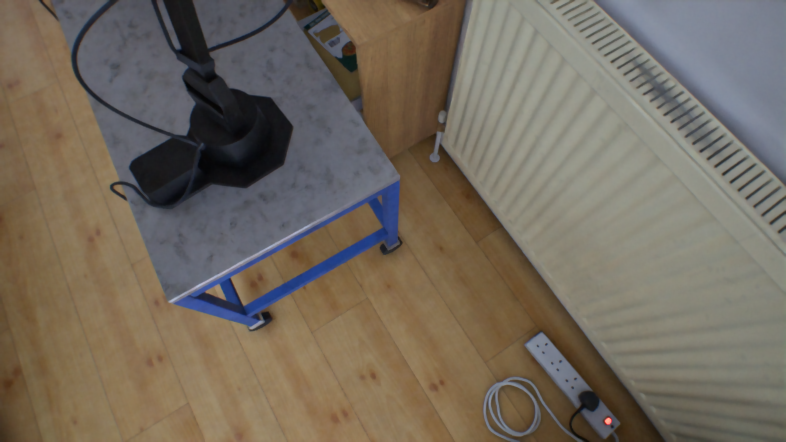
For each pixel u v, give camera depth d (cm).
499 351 118.8
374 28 82.8
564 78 63.9
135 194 77.5
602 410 110.6
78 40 54.9
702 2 49.2
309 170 79.6
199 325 120.6
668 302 70.1
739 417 67.9
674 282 65.9
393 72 96.2
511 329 121.0
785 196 49.2
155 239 74.4
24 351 117.3
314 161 80.3
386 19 83.7
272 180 78.8
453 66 110.1
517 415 112.8
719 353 65.3
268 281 125.4
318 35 107.4
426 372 116.6
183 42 59.1
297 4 118.9
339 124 83.4
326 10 110.0
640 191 62.6
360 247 108.5
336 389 114.8
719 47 50.1
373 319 121.7
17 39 158.4
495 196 108.3
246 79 87.2
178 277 71.9
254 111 74.7
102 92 85.7
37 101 148.1
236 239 74.5
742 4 45.6
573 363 117.7
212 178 77.8
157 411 112.2
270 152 79.9
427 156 141.3
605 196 70.5
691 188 53.6
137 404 112.8
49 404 112.4
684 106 53.1
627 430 111.6
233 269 73.6
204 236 74.7
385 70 93.8
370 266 127.4
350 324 121.1
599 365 117.6
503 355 118.4
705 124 56.9
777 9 43.0
